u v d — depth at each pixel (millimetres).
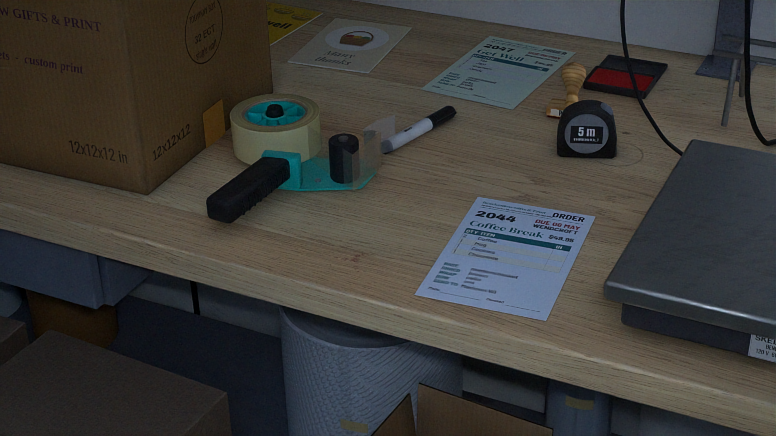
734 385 1145
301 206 1447
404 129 1577
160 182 1496
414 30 1903
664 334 1197
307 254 1357
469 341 1245
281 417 2204
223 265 1351
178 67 1483
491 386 2287
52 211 1451
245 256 1356
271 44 1866
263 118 1534
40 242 1544
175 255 1378
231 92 1611
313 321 1938
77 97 1446
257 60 1657
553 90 1705
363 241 1377
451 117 1627
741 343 1162
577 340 1210
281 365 2335
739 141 1562
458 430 1773
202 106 1552
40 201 1472
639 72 1719
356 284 1304
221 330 2436
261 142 1500
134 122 1428
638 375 1170
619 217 1409
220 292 2494
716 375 1158
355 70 1774
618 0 1818
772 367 1166
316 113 1534
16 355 2097
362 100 1692
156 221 1425
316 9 1989
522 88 1711
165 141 1490
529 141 1576
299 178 1467
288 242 1379
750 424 1139
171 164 1511
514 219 1408
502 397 2287
